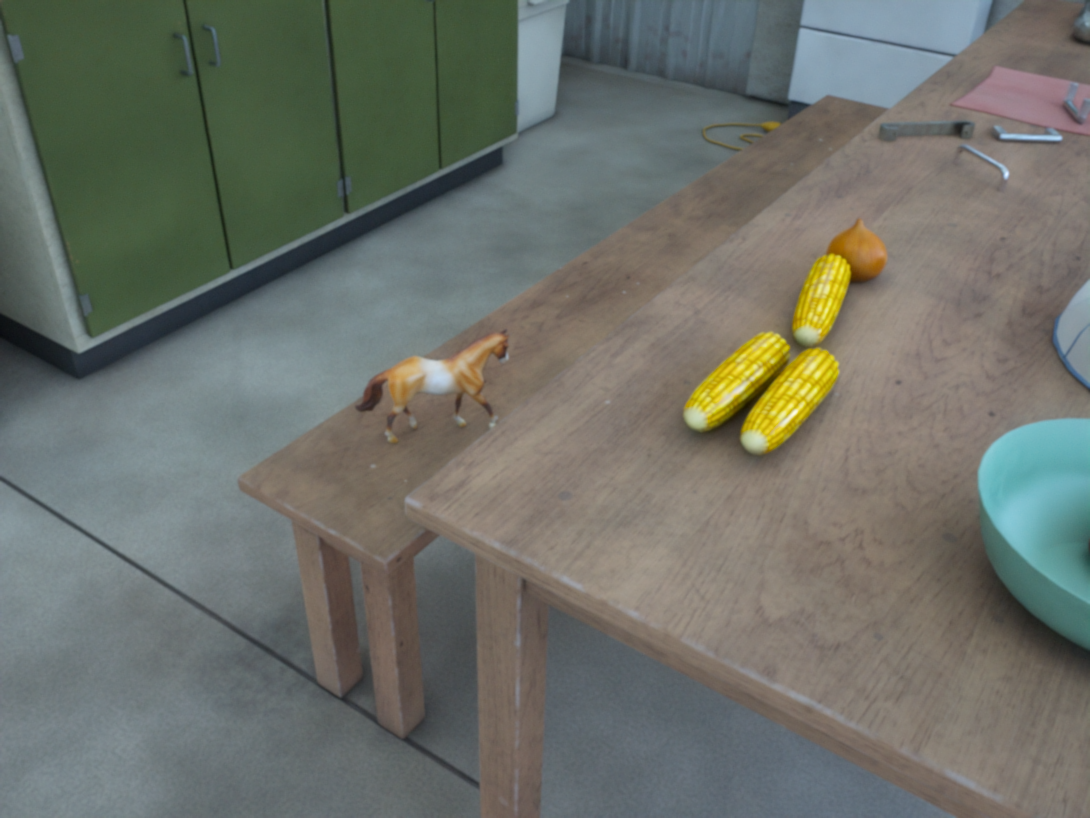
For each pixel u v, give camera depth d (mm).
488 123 3219
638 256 1966
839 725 729
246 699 1635
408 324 2603
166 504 2013
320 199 2707
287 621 1772
